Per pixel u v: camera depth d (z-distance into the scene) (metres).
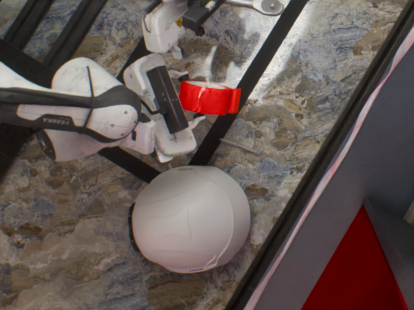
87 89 1.496
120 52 2.025
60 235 1.983
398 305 2.661
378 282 2.668
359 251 2.678
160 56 1.731
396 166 2.704
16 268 1.975
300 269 2.672
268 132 2.006
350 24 2.031
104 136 1.485
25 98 1.375
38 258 1.977
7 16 2.034
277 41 2.027
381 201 2.693
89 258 1.977
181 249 1.812
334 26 2.031
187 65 2.022
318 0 2.037
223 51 2.025
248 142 2.004
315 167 1.087
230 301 1.070
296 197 1.083
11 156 1.955
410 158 2.707
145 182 1.995
